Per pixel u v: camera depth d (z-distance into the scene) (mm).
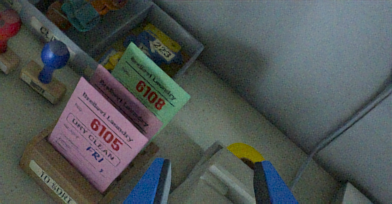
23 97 516
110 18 665
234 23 662
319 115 678
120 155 398
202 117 649
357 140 670
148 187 111
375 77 605
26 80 519
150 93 447
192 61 668
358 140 669
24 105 510
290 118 704
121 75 454
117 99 401
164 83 431
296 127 708
